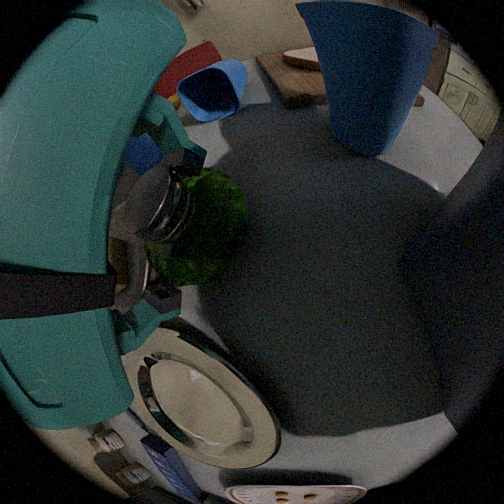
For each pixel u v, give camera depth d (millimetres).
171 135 60
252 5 231
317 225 90
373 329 62
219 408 73
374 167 84
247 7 245
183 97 130
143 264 113
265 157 116
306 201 96
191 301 105
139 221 61
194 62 350
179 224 73
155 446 67
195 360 79
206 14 265
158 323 72
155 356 95
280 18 316
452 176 53
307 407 59
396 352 51
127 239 146
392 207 74
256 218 104
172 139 63
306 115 115
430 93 63
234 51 542
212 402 76
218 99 168
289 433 54
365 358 59
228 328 91
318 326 75
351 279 75
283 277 89
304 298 82
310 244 88
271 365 76
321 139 104
